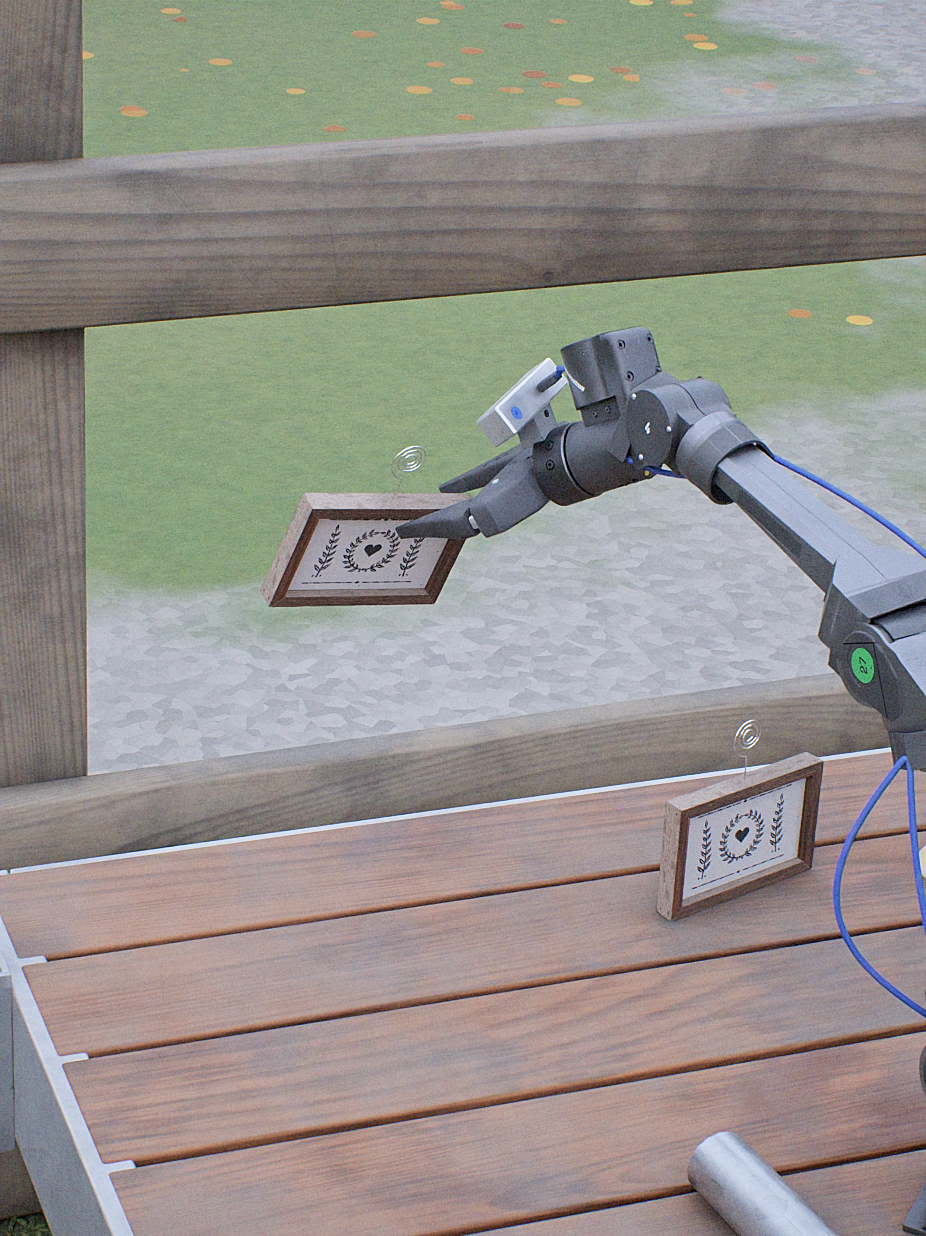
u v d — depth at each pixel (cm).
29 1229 291.4
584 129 260.9
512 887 248.4
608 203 262.6
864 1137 219.6
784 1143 218.5
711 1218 210.2
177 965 235.3
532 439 230.1
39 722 270.1
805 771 247.5
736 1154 209.1
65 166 246.1
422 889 247.1
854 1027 232.0
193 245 251.2
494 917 243.7
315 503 232.5
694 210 265.8
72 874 246.6
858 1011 234.0
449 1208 209.9
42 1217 293.2
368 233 256.1
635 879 250.0
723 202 266.5
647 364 224.3
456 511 230.5
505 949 239.6
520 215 260.3
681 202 265.0
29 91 244.9
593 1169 214.7
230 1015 229.6
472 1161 214.8
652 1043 228.8
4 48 242.7
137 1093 220.0
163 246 250.4
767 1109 222.1
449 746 281.5
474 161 256.6
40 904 242.3
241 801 276.2
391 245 257.3
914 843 200.2
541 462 229.1
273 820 278.2
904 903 248.7
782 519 210.2
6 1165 289.5
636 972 237.4
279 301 256.0
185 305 253.3
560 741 285.3
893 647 200.2
